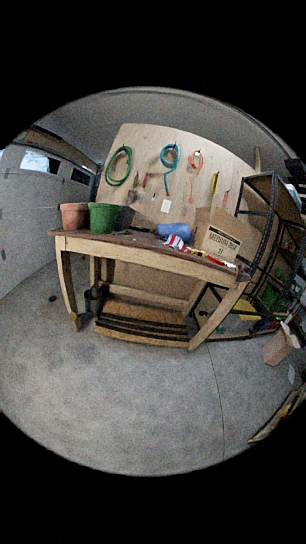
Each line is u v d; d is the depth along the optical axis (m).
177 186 0.731
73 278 1.484
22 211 0.663
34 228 1.032
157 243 0.497
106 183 0.723
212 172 0.601
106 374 0.615
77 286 1.365
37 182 0.630
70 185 1.356
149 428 0.290
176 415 0.390
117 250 0.481
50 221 1.335
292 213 0.324
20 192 0.456
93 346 0.784
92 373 0.585
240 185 0.601
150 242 0.479
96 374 0.589
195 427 0.268
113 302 1.205
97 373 0.599
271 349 0.719
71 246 0.470
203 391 0.564
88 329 0.908
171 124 0.447
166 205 0.826
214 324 0.716
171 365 0.788
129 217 0.686
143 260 0.502
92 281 1.098
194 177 0.663
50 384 0.358
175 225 0.705
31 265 1.187
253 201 0.653
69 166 0.994
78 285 1.388
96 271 1.105
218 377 0.673
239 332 1.077
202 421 0.307
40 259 1.381
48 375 0.408
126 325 0.986
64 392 0.365
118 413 0.369
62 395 0.337
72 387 0.428
